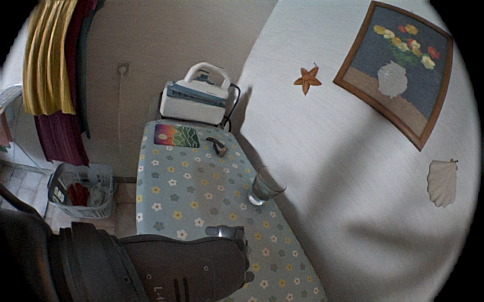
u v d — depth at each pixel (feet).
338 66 1.078
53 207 1.394
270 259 0.858
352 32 0.813
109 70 1.600
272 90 1.953
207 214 0.986
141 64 1.855
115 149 2.683
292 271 0.810
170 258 0.171
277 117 1.863
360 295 0.521
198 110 1.895
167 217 0.826
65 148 1.412
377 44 0.603
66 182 2.121
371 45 0.667
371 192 0.823
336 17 0.906
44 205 1.159
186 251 0.200
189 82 1.731
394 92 0.599
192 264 0.184
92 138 2.191
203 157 1.476
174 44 1.871
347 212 0.990
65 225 1.432
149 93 2.298
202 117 1.997
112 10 0.859
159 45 1.770
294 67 1.597
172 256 0.176
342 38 0.946
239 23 1.957
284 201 1.665
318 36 1.210
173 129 1.614
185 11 1.493
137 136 2.774
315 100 1.372
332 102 1.196
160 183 1.004
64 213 1.592
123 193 3.172
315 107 1.376
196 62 2.275
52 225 1.103
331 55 1.123
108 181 3.102
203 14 1.642
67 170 2.146
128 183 3.486
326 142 1.266
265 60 2.086
